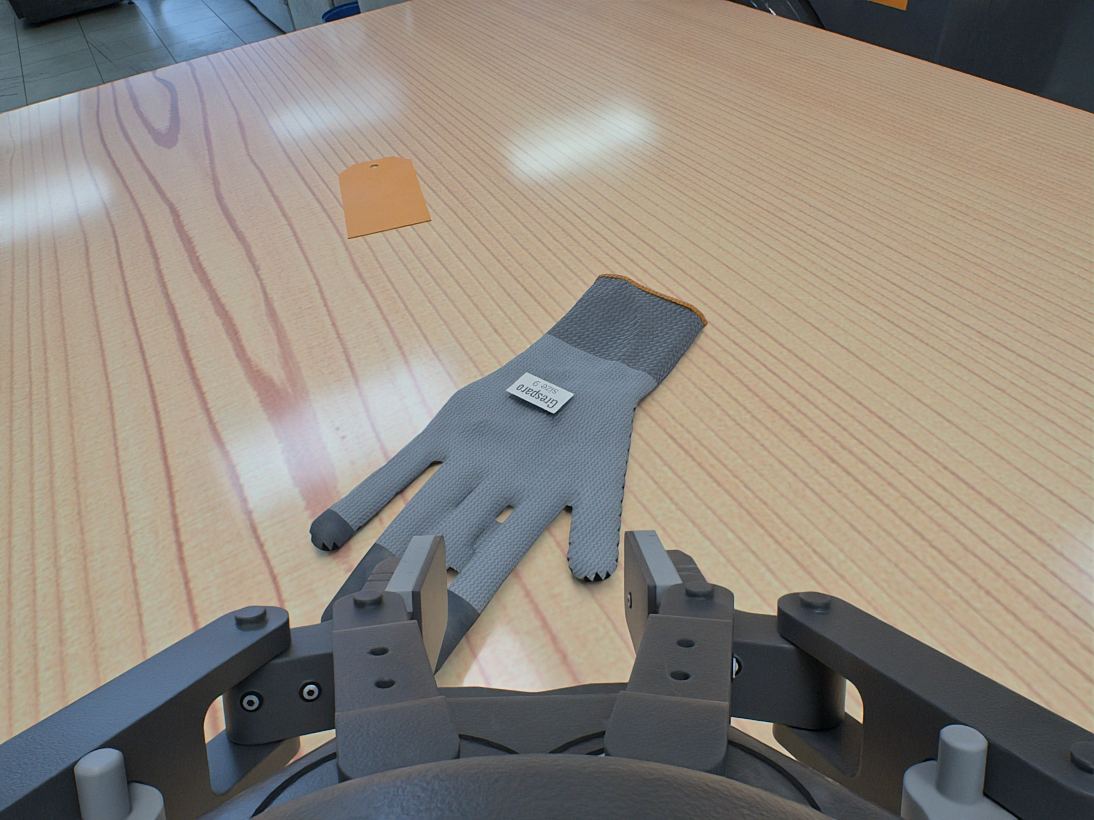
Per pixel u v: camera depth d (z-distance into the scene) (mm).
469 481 343
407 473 348
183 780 100
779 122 596
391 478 346
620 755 71
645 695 83
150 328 468
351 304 466
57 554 343
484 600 292
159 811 87
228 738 122
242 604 315
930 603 286
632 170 560
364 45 830
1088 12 903
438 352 424
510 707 96
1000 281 425
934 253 450
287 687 120
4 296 514
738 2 952
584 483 331
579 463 339
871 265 447
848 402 367
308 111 704
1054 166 511
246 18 3842
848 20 883
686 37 755
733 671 108
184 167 639
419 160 605
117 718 93
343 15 2769
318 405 401
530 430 355
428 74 745
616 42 762
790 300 429
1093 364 371
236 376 425
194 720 102
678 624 106
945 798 86
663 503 333
